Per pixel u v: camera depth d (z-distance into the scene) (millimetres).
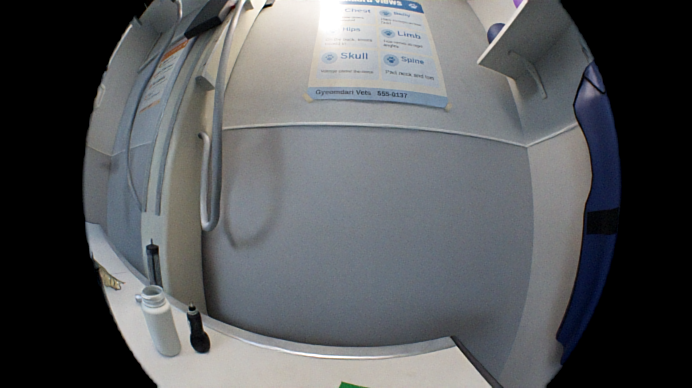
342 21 550
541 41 249
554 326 204
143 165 458
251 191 449
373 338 395
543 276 346
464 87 515
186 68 341
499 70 478
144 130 489
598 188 130
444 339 191
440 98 502
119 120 500
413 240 436
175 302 183
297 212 443
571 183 275
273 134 474
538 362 178
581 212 223
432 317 403
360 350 188
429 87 507
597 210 132
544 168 399
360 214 444
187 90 327
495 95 516
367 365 161
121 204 425
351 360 170
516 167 470
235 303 401
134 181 446
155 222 275
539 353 204
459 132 479
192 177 378
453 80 517
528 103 445
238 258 422
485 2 489
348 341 393
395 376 139
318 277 420
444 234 438
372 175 459
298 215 442
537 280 370
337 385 128
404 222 442
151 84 533
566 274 241
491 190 457
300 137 473
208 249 422
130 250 394
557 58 229
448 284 418
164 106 315
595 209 140
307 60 519
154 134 302
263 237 432
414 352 176
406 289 417
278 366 144
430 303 410
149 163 290
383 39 535
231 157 463
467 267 424
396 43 533
